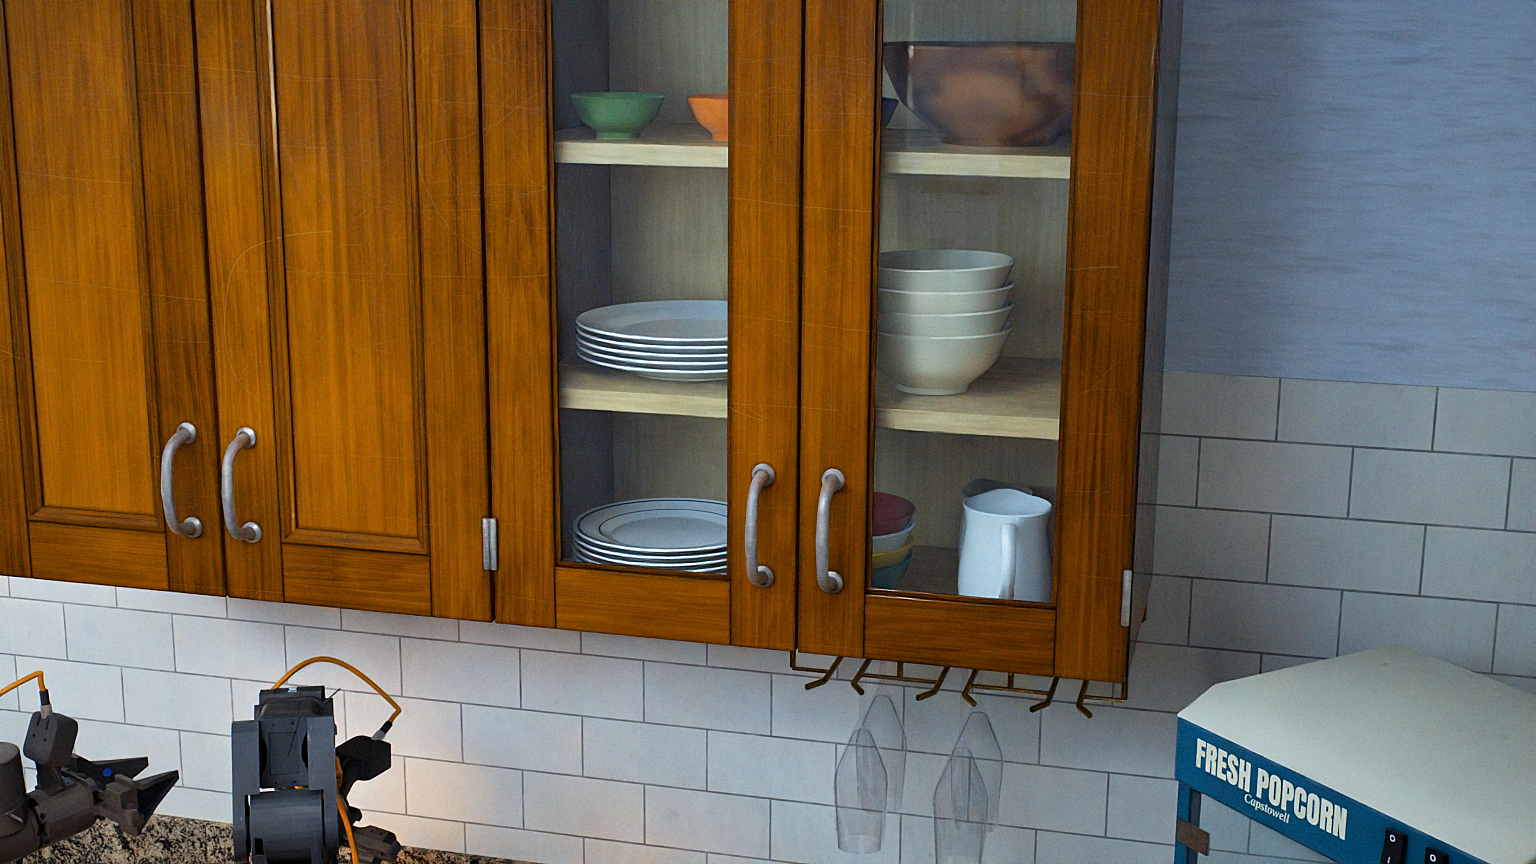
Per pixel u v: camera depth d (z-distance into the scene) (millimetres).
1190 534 1995
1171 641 2025
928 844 2146
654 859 2238
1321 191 1898
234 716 2344
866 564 1748
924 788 2132
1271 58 1884
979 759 2108
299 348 1852
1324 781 1579
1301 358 1937
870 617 1753
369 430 1851
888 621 1749
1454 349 1898
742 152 1690
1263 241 1923
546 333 1774
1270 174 1907
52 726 1896
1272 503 1967
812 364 1715
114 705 2386
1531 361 1882
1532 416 1884
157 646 2351
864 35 1641
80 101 1855
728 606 1786
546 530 1817
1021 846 2118
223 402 1877
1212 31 1892
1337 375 1932
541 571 1828
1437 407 1905
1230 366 1957
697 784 2203
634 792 2226
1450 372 1904
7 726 2435
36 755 1902
